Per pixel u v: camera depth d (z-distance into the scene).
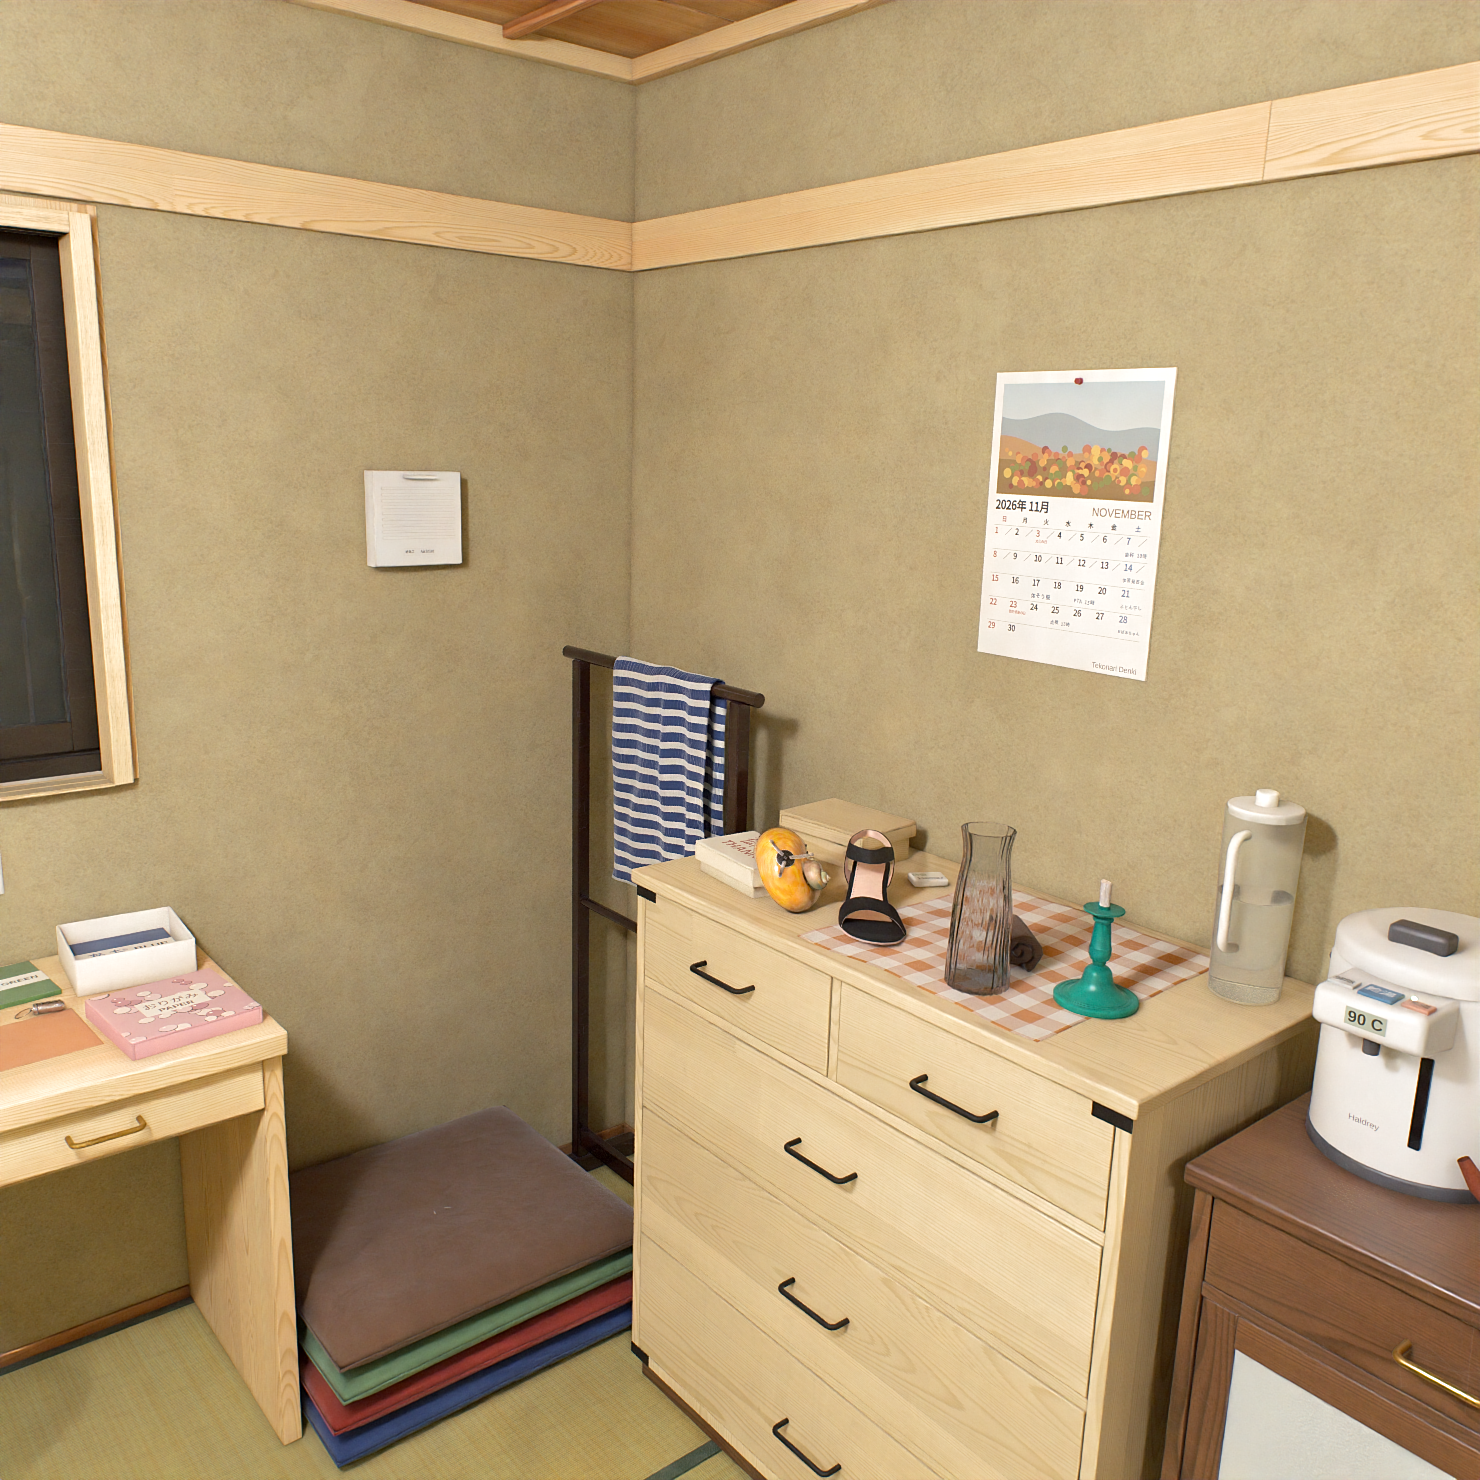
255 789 2.288
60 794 2.084
